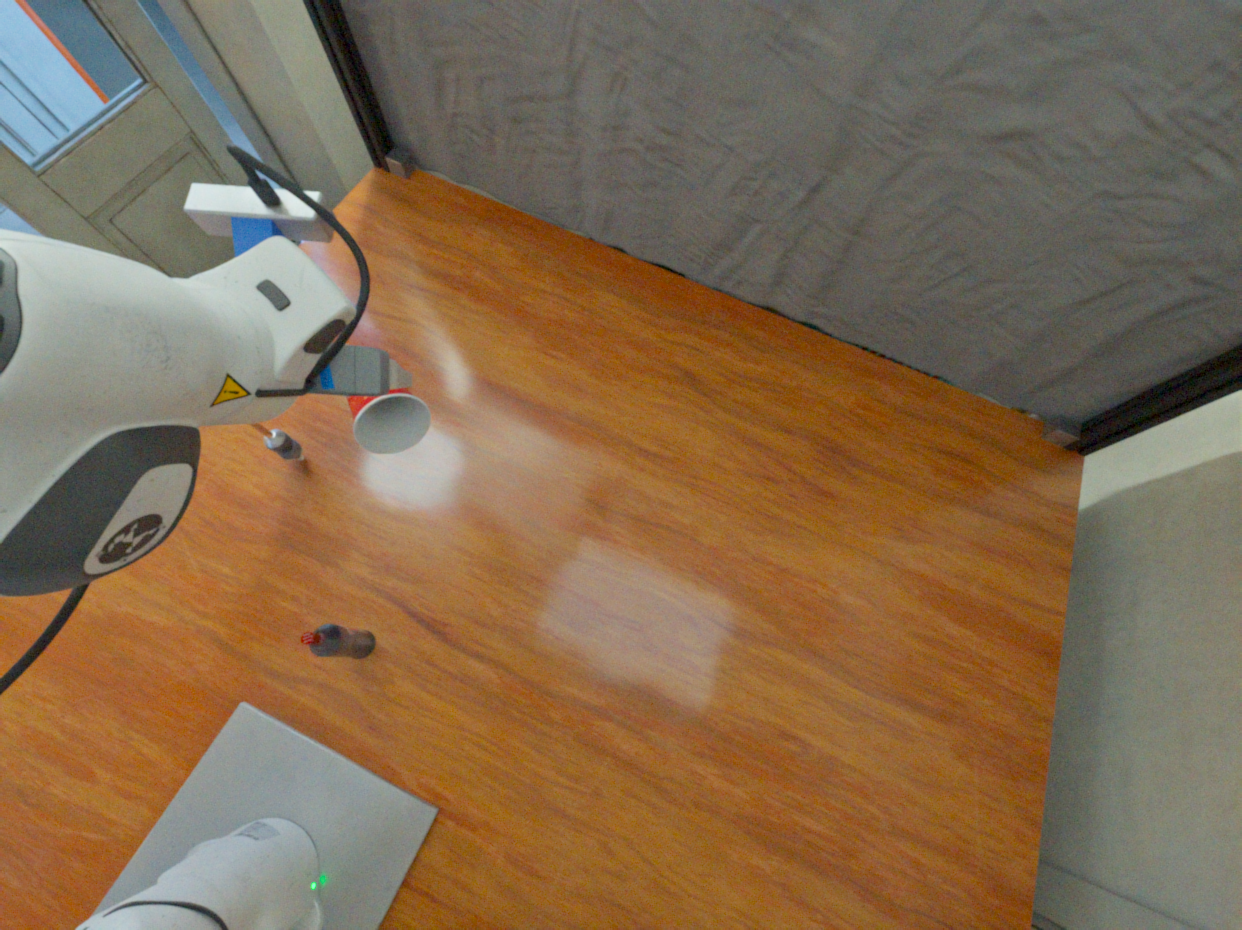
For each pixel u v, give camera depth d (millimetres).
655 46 693
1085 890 775
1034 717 763
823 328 998
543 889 652
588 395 917
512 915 640
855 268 859
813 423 924
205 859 563
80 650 721
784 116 704
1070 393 887
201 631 738
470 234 1037
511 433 881
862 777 720
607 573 803
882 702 757
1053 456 928
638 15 676
